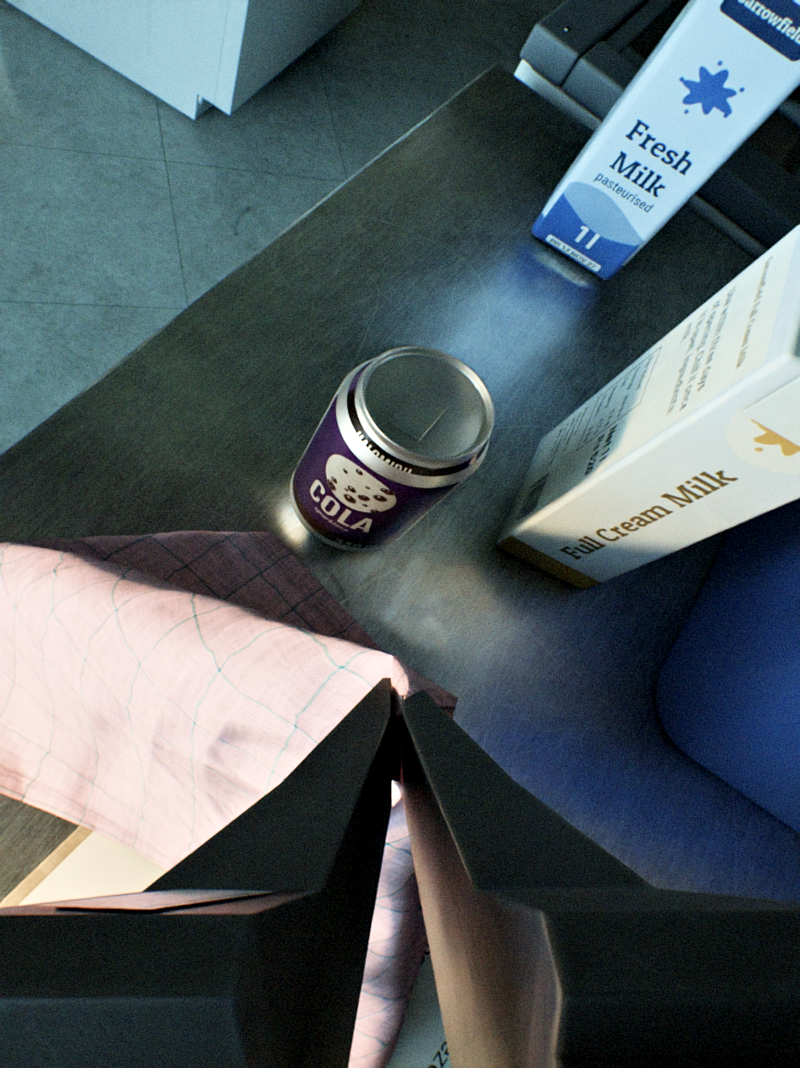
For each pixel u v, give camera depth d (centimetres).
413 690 11.6
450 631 37.8
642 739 39.3
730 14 35.0
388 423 27.6
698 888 37.4
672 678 39.4
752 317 26.5
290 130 168.5
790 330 23.4
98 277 139.4
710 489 29.3
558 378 46.4
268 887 6.8
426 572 38.6
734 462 27.5
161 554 34.1
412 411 28.0
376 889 10.2
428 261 46.3
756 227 59.3
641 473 30.1
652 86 39.0
